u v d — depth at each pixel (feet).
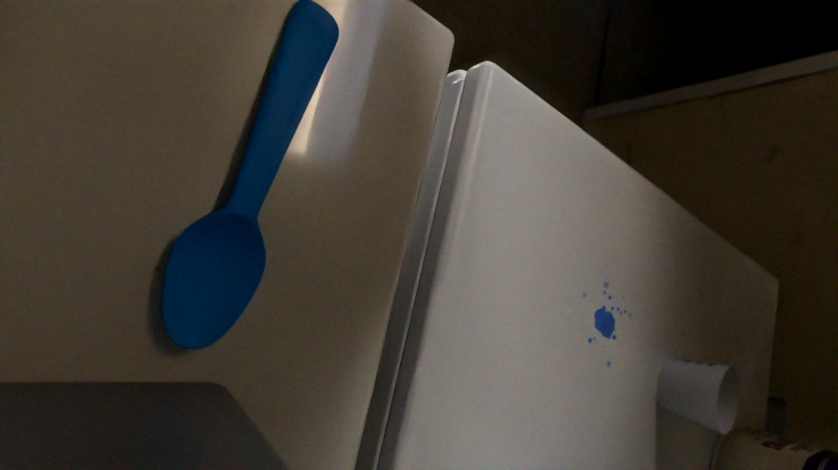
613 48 7.090
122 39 0.495
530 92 0.946
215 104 0.558
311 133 0.639
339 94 0.665
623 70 7.304
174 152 0.531
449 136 0.899
